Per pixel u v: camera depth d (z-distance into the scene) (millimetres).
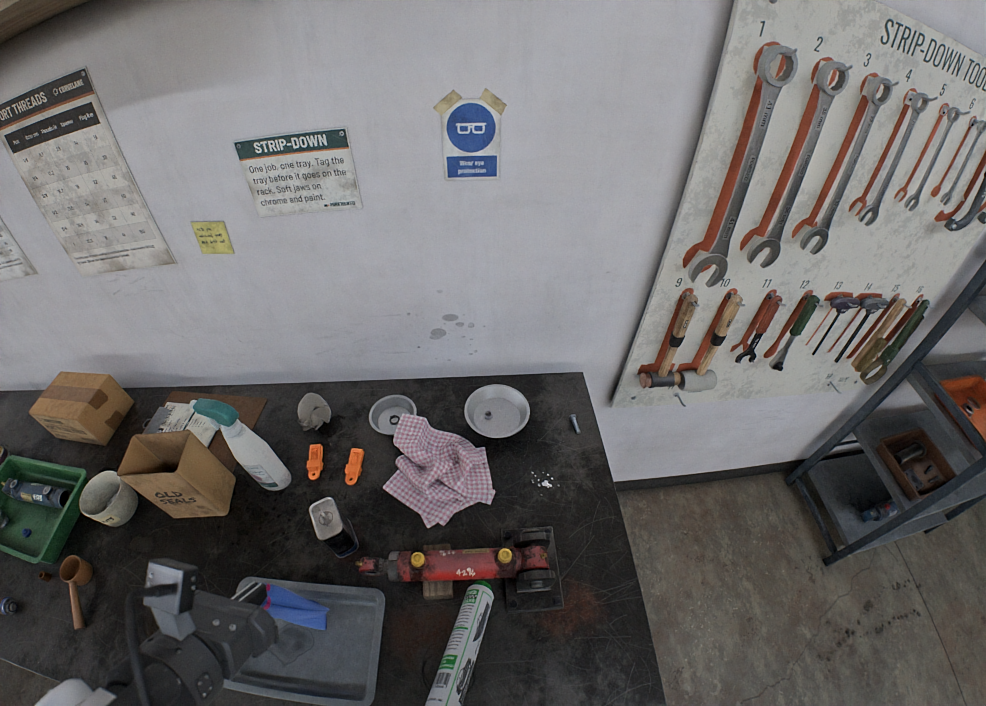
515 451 855
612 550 702
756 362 1065
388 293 865
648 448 1453
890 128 568
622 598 641
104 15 406
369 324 928
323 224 732
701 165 647
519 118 616
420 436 839
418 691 541
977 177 616
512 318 941
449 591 624
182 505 682
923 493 1110
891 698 998
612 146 655
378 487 792
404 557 619
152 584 281
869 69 496
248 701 506
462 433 888
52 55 421
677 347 937
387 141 629
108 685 226
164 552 666
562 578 669
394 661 571
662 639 1284
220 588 631
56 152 537
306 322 910
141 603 591
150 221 677
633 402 1165
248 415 909
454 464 823
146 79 494
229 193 664
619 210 748
